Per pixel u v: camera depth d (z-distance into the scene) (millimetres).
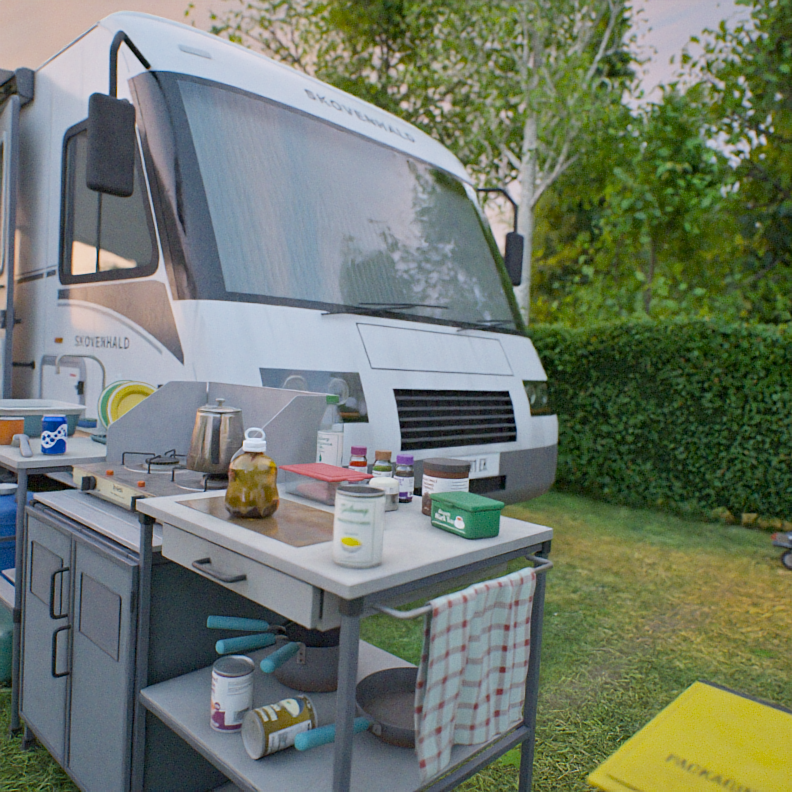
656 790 696
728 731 822
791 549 3914
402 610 2950
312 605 945
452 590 3193
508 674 1072
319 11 12212
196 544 1161
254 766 1096
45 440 1881
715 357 4911
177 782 1424
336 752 911
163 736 1391
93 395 3125
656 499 5223
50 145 3517
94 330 3119
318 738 1034
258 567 1032
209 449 1558
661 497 5169
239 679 1188
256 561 1039
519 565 3734
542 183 10440
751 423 4720
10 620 2153
